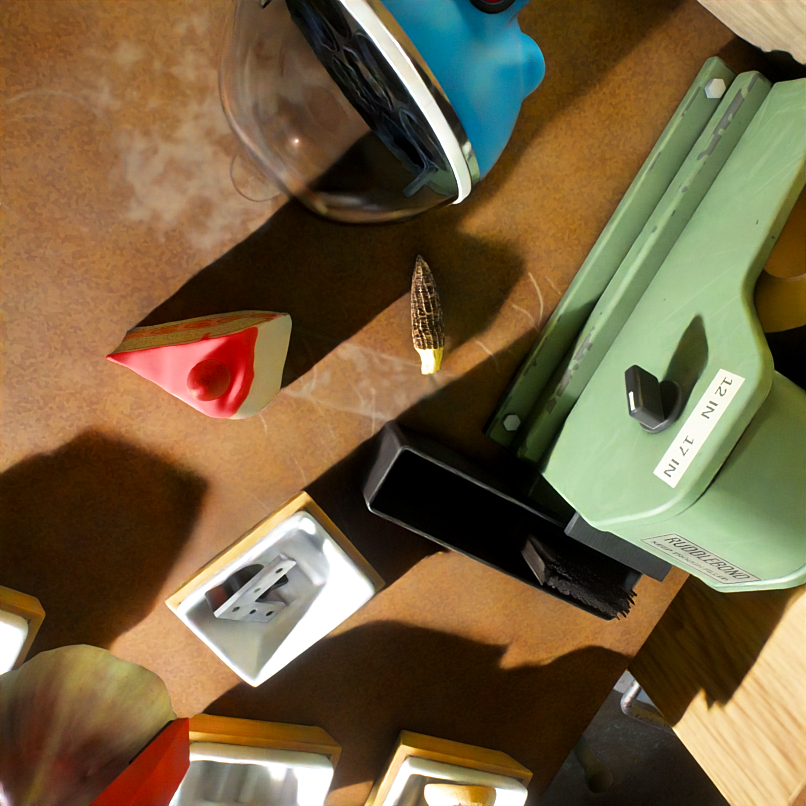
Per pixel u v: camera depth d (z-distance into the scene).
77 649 0.204
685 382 0.445
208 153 0.479
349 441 0.551
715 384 0.420
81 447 0.511
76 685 0.192
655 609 0.652
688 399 0.435
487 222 0.530
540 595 0.623
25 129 0.454
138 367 0.443
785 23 0.484
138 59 0.457
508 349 0.558
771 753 0.675
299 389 0.533
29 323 0.483
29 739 0.184
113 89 0.458
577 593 0.528
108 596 0.543
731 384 0.409
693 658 0.798
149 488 0.529
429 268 0.529
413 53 0.330
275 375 0.500
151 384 0.510
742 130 0.516
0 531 0.514
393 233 0.518
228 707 0.588
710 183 0.521
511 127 0.393
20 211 0.465
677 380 0.452
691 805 1.930
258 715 0.596
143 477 0.526
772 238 0.447
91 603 0.542
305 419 0.539
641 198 0.537
